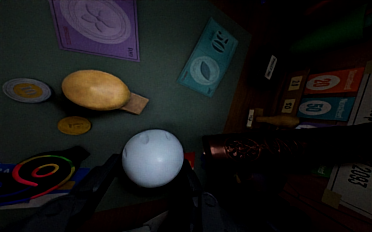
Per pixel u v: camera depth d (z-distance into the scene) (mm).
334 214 185
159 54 121
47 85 88
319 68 250
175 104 138
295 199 230
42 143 92
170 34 123
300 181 230
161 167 68
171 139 94
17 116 84
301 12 224
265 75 183
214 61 147
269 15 189
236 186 191
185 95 142
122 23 100
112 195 122
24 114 85
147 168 67
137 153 74
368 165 169
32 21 81
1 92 79
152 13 112
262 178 161
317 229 197
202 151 167
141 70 116
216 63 149
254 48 185
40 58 85
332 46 185
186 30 130
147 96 122
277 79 227
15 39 78
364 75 193
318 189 207
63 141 98
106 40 98
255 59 188
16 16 77
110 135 112
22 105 84
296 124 142
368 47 199
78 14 88
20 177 83
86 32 92
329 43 182
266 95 219
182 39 129
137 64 113
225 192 168
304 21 239
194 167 165
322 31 181
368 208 161
